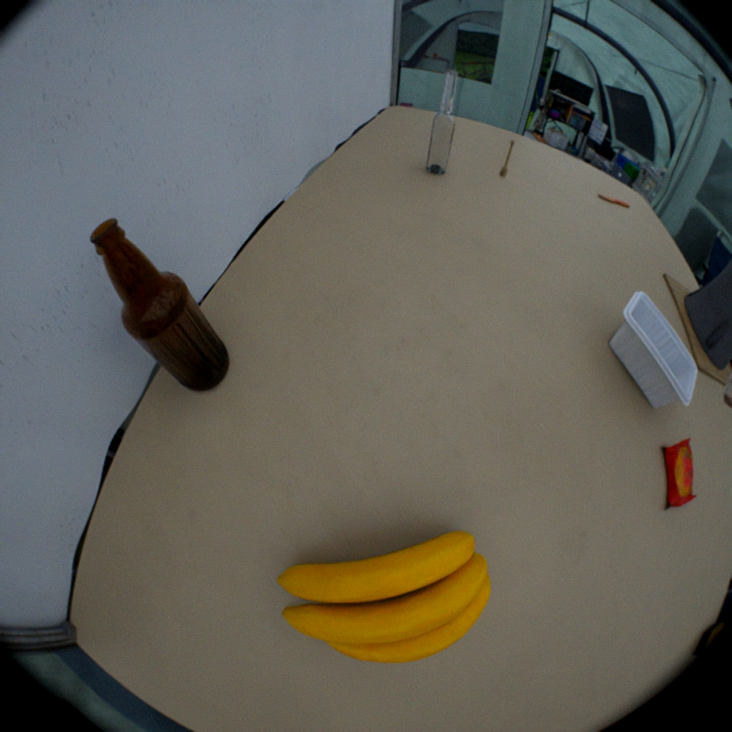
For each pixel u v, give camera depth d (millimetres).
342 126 674
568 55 2201
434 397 317
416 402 314
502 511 245
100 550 192
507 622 172
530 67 899
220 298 394
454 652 159
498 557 217
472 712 98
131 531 216
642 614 112
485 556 220
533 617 169
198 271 368
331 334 361
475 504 252
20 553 90
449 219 500
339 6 362
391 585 148
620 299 411
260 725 88
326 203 522
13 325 124
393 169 611
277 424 299
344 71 539
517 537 227
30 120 71
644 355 285
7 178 78
